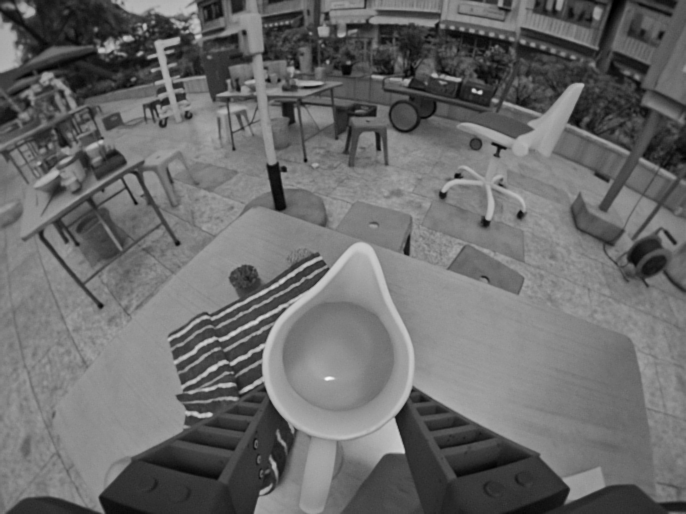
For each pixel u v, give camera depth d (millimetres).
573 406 262
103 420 225
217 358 308
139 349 312
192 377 292
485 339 352
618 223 1232
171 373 295
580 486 179
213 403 264
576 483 183
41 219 560
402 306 396
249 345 335
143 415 245
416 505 79
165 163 1340
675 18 477
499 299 404
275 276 432
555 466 210
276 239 498
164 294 390
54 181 678
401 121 2336
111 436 213
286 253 471
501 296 409
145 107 3033
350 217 908
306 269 423
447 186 1464
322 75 1737
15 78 2709
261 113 895
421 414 78
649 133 884
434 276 440
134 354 305
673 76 581
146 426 236
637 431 212
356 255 86
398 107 2257
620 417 234
